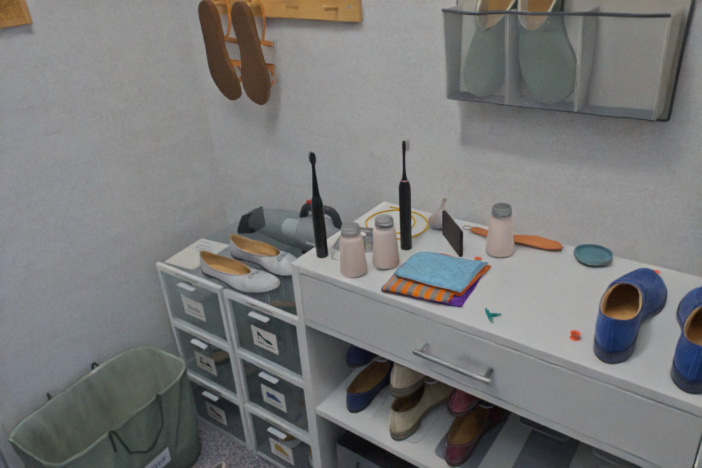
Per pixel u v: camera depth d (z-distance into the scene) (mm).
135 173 1644
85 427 1629
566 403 976
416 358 1144
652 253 1173
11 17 1296
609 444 960
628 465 1104
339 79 1442
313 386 1406
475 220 1380
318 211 1207
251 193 1831
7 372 1490
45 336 1548
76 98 1465
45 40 1376
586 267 1173
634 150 1110
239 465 1724
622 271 1154
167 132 1697
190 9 1645
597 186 1179
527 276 1155
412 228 1361
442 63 1263
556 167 1211
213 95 1741
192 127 1762
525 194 1277
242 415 1701
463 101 1271
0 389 1475
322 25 1405
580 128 1151
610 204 1179
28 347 1518
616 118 1105
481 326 1023
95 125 1520
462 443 1300
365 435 1359
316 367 1397
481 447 1302
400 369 1257
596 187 1181
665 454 907
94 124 1517
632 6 1008
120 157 1597
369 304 1159
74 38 1428
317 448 1500
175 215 1787
